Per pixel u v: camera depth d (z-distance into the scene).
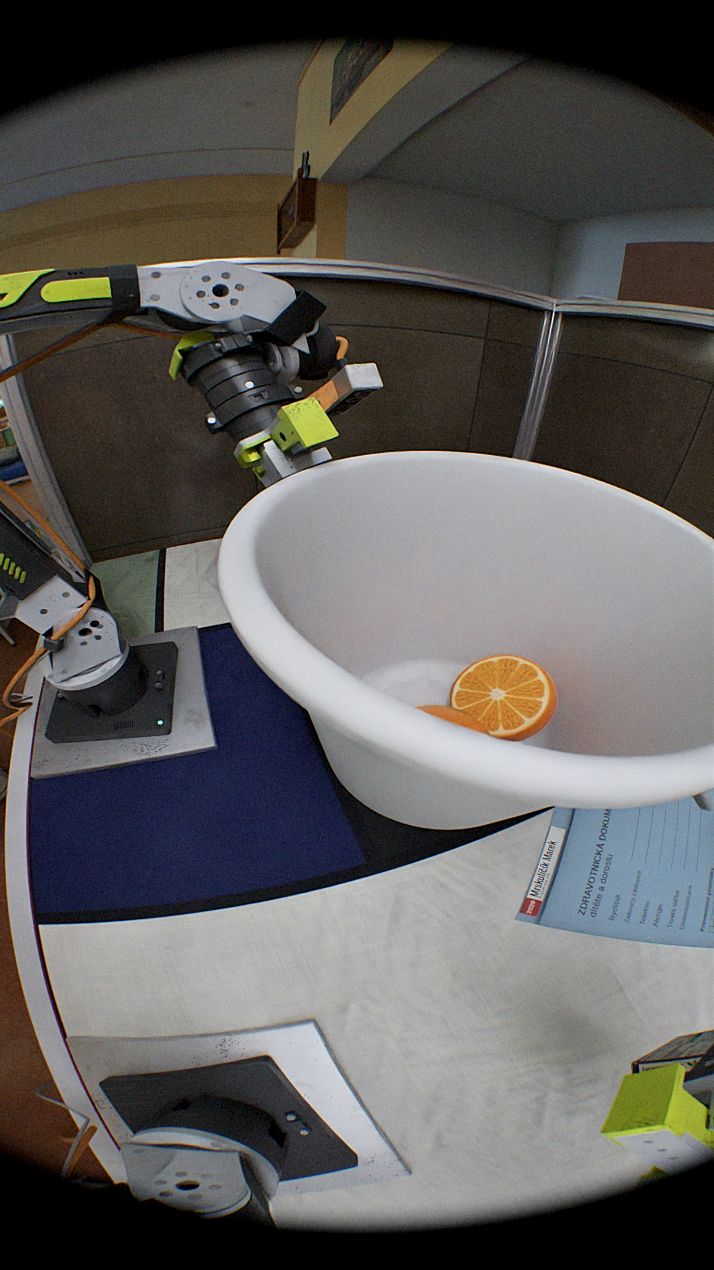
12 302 0.099
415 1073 0.130
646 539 0.242
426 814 0.231
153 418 0.482
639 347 0.389
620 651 0.284
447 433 0.663
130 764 0.341
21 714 0.378
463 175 0.470
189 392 0.469
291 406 0.193
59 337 0.321
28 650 1.437
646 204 0.379
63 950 0.186
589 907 0.238
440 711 0.299
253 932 0.231
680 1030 0.119
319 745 0.378
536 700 0.324
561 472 0.264
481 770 0.089
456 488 0.289
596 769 0.085
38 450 0.424
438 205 0.652
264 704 0.414
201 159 0.684
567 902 0.244
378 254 0.820
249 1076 0.113
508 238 0.787
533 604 0.352
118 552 0.643
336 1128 0.079
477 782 0.090
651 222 0.445
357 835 0.306
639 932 0.210
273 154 0.740
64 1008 0.140
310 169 0.509
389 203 0.634
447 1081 0.122
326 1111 0.094
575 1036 0.143
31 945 0.182
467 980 0.200
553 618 0.345
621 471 0.545
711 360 0.304
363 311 0.434
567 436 0.619
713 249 0.202
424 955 0.220
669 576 0.232
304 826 0.311
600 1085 0.093
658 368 0.384
